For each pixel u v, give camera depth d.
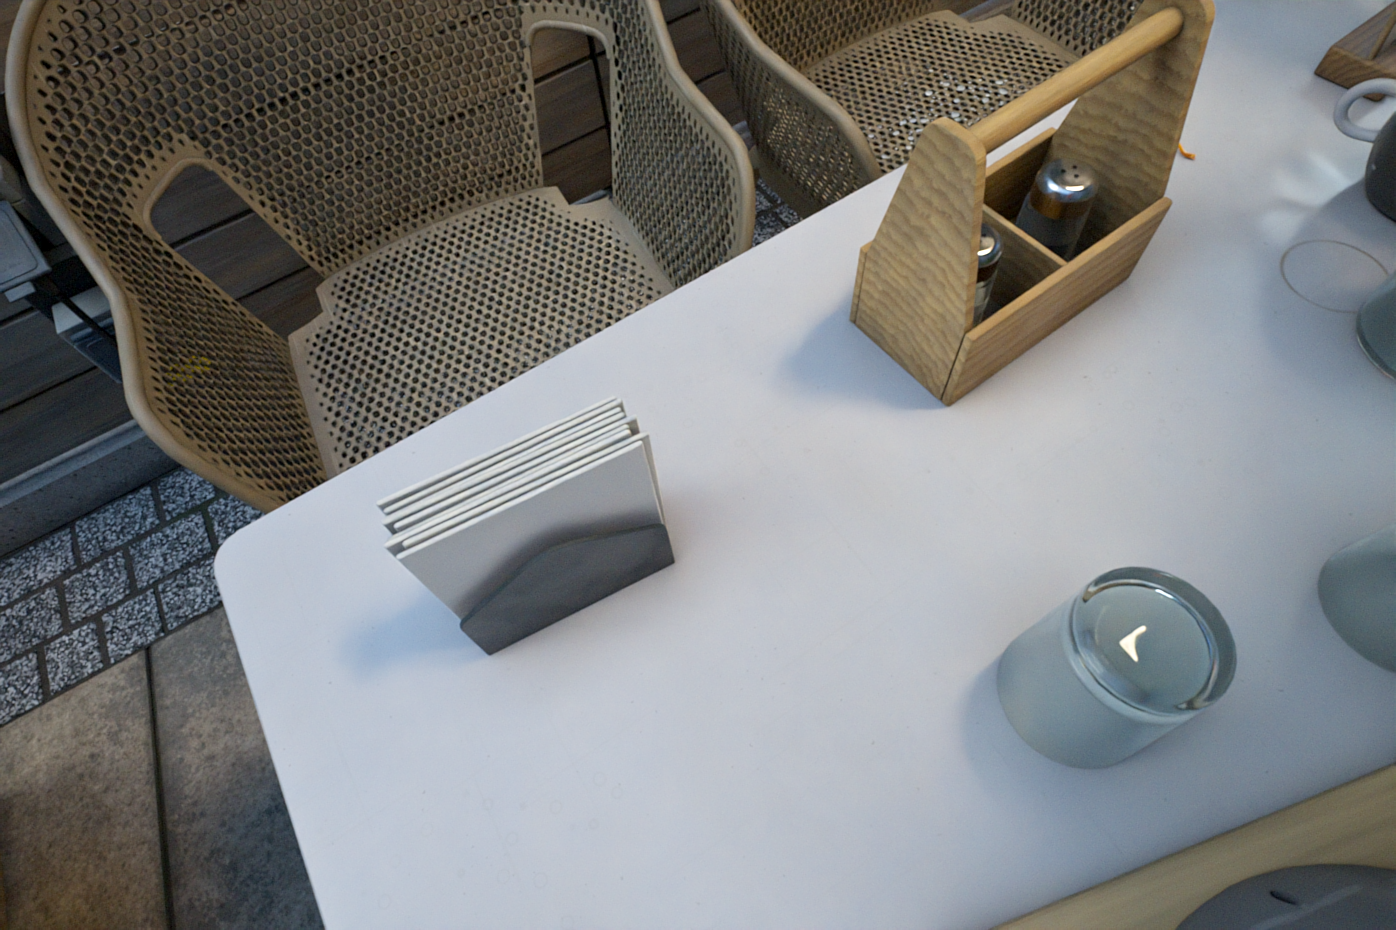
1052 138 0.506
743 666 0.420
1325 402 0.464
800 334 0.528
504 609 0.399
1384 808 0.346
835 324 0.530
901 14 1.094
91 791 1.121
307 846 0.396
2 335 1.081
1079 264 0.448
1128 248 0.477
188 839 1.075
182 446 0.631
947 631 0.418
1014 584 0.427
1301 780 0.367
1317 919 0.291
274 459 0.743
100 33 0.728
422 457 0.508
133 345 0.652
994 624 0.418
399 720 0.423
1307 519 0.429
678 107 0.775
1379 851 0.338
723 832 0.380
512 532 0.362
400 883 0.383
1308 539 0.424
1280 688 0.388
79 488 1.315
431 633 0.447
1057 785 0.376
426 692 0.430
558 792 0.397
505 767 0.405
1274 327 0.494
